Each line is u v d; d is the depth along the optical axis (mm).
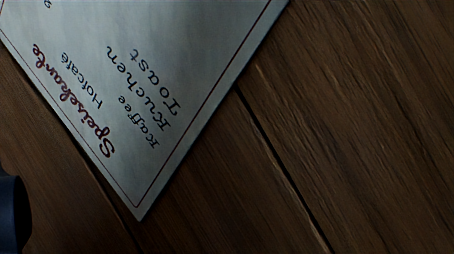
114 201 514
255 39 369
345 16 333
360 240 384
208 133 423
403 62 324
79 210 549
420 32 313
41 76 503
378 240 376
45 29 477
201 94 410
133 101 451
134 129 462
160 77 426
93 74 465
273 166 401
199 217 461
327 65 351
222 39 383
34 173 568
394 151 347
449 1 299
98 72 461
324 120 366
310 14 345
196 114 420
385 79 333
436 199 343
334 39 342
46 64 493
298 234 411
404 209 357
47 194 569
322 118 366
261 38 366
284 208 410
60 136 523
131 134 466
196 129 425
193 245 477
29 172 572
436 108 323
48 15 469
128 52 435
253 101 391
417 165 342
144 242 512
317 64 354
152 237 503
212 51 391
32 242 618
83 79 474
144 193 484
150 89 436
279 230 420
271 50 368
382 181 359
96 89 470
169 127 440
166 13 401
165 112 436
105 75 458
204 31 389
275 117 386
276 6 352
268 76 377
